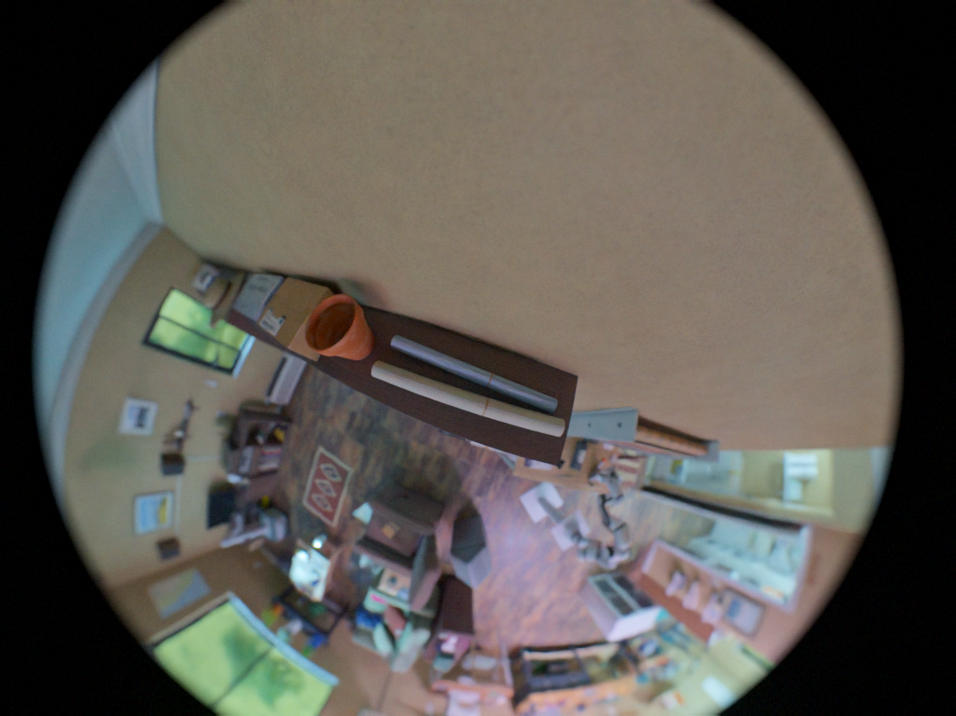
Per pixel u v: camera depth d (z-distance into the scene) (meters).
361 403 2.278
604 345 0.289
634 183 0.075
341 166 0.123
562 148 0.078
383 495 1.499
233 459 1.091
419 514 1.432
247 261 0.458
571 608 1.132
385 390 0.439
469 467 2.033
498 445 0.398
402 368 0.459
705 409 0.288
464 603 1.063
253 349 1.557
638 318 0.197
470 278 0.271
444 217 0.180
